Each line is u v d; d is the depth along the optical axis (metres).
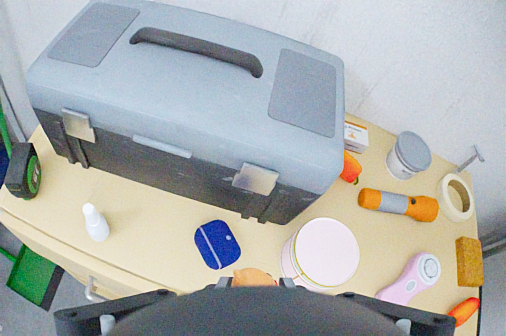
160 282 0.409
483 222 0.837
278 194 0.399
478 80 0.481
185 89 0.344
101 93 0.318
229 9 0.522
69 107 0.335
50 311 1.024
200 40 0.362
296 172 0.359
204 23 0.410
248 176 0.371
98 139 0.380
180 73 0.354
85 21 0.364
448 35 0.437
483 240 0.763
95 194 0.443
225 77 0.367
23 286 1.029
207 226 0.438
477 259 0.525
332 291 0.459
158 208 0.459
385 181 0.589
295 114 0.361
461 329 0.467
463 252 0.527
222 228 0.442
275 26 0.531
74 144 0.396
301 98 0.376
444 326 0.078
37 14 0.586
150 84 0.336
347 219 0.527
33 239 0.394
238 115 0.343
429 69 0.507
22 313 0.974
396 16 0.447
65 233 0.402
